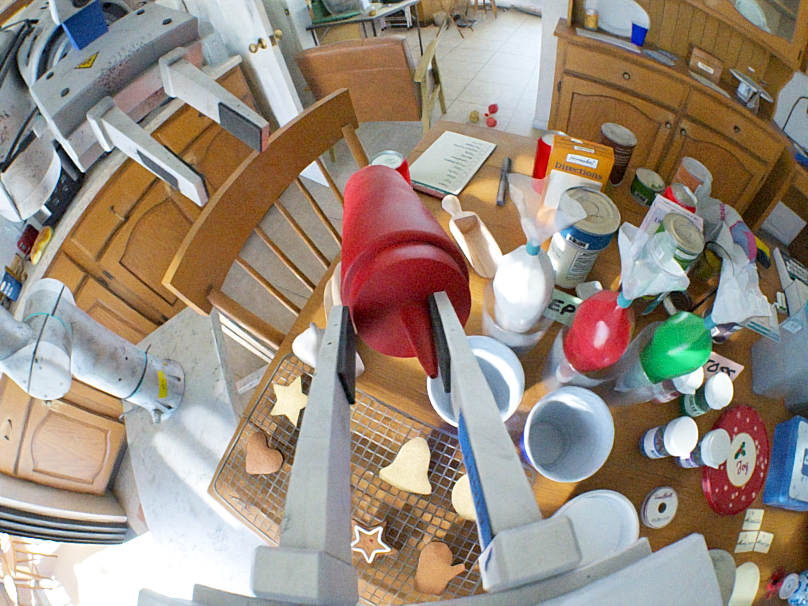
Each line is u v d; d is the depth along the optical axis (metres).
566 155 0.372
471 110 1.999
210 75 0.968
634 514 0.253
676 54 0.857
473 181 0.594
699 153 0.968
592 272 0.467
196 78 0.114
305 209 1.724
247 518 0.365
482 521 0.061
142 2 0.105
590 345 0.244
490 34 2.956
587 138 1.316
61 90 0.069
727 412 0.302
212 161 1.210
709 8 0.420
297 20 1.646
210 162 1.203
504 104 2.006
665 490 0.284
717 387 0.265
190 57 0.126
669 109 0.919
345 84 1.370
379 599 0.296
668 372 0.235
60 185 0.637
